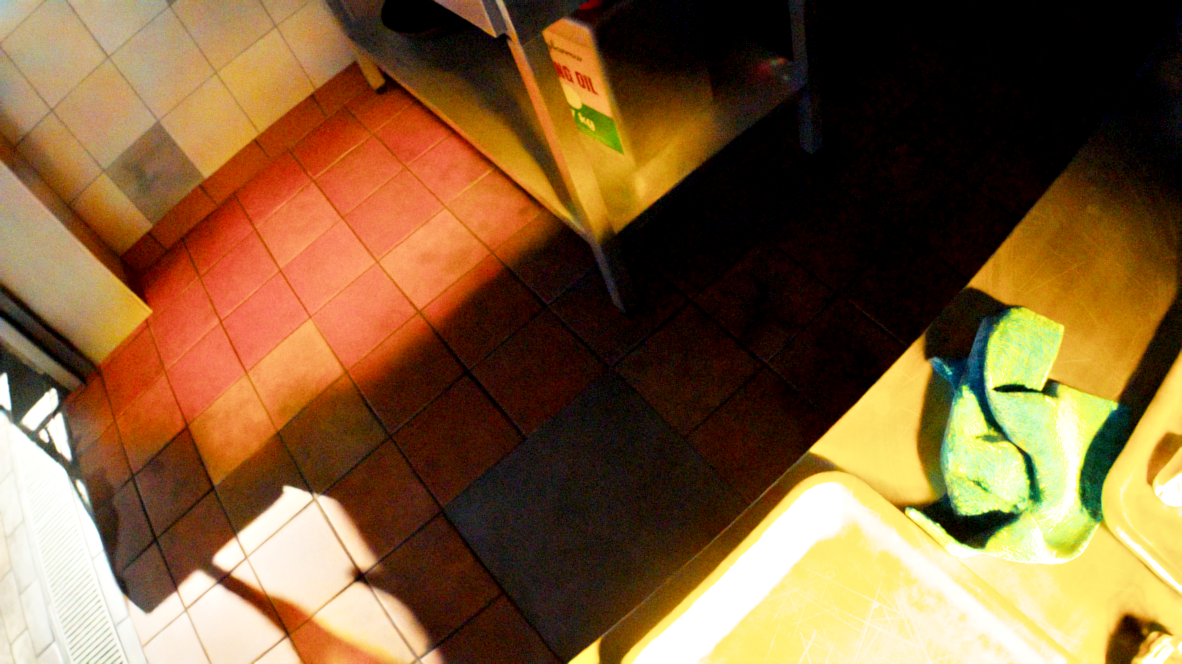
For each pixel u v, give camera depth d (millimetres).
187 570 1488
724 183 1672
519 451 1459
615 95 1264
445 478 1466
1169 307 447
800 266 1522
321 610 1378
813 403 1367
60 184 1696
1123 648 348
